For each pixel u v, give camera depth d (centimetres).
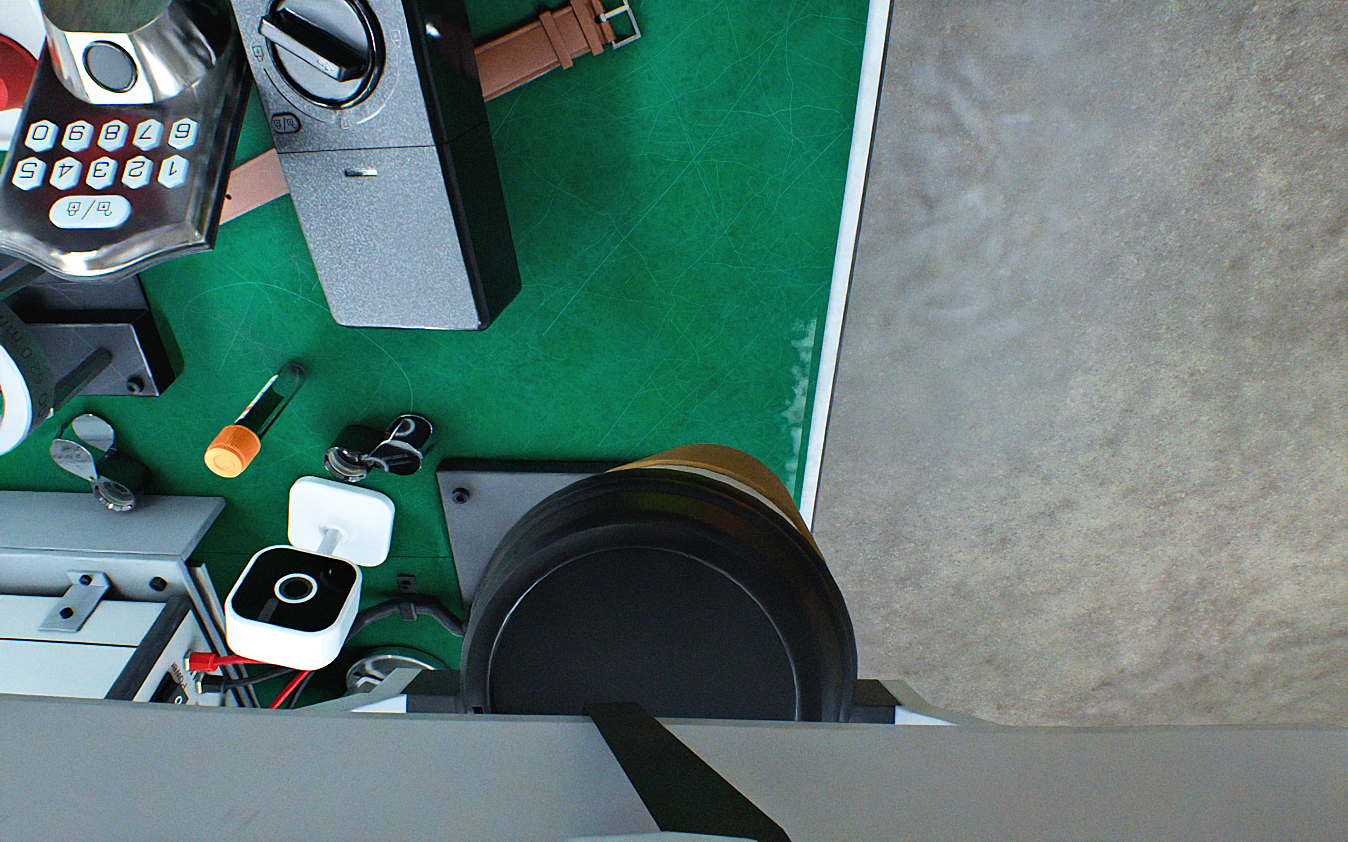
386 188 29.3
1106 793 8.1
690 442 42.4
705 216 35.2
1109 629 164.0
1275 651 166.8
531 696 12.7
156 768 8.0
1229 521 146.3
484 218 31.0
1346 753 9.1
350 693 51.7
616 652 12.5
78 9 25.7
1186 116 105.7
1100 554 152.1
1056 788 8.2
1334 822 7.5
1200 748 9.2
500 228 32.4
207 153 26.4
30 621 40.5
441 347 39.6
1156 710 179.2
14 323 31.5
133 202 25.6
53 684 37.3
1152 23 99.3
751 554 11.8
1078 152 109.4
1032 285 121.1
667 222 35.4
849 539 152.3
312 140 28.9
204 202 26.0
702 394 40.6
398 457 40.6
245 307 38.7
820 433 42.0
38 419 33.6
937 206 114.6
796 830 7.3
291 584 40.3
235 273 37.7
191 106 27.0
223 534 47.6
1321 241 114.7
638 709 9.8
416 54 26.3
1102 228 115.5
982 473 142.0
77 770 7.9
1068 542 150.6
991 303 123.0
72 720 9.1
